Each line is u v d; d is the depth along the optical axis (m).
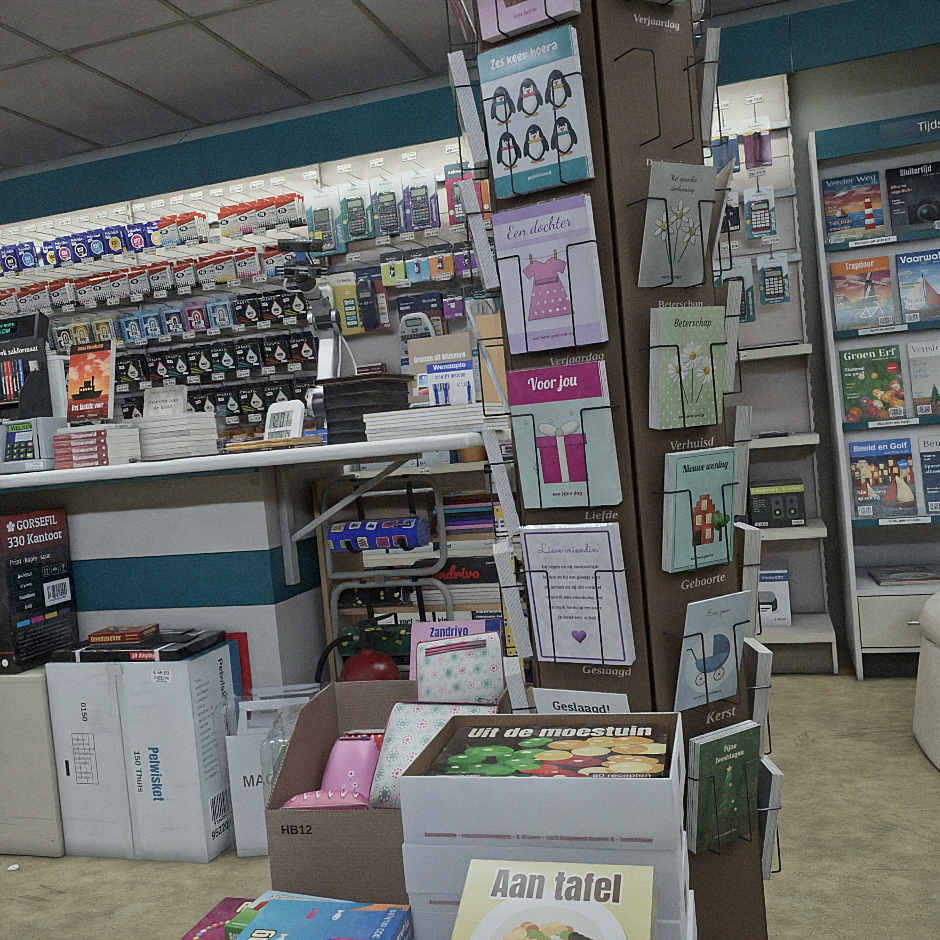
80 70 3.850
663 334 1.363
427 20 3.683
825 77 3.773
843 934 1.809
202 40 3.676
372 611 2.717
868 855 2.110
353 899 1.631
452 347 2.845
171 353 4.458
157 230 4.434
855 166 3.748
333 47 3.854
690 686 1.416
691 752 1.396
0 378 2.782
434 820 1.154
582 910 1.023
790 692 3.342
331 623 2.787
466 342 2.830
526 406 1.424
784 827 2.287
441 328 4.094
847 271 3.658
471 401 2.584
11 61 3.707
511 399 1.434
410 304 4.110
